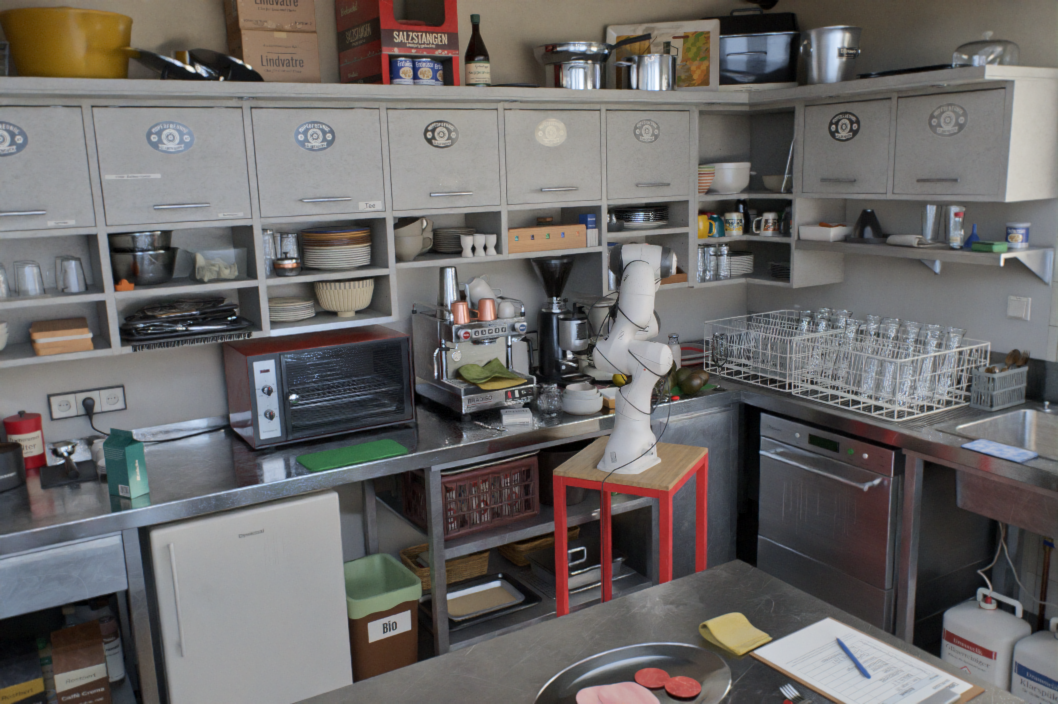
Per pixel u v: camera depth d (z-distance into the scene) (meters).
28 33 2.465
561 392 3.535
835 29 3.340
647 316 2.835
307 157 2.916
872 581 3.128
